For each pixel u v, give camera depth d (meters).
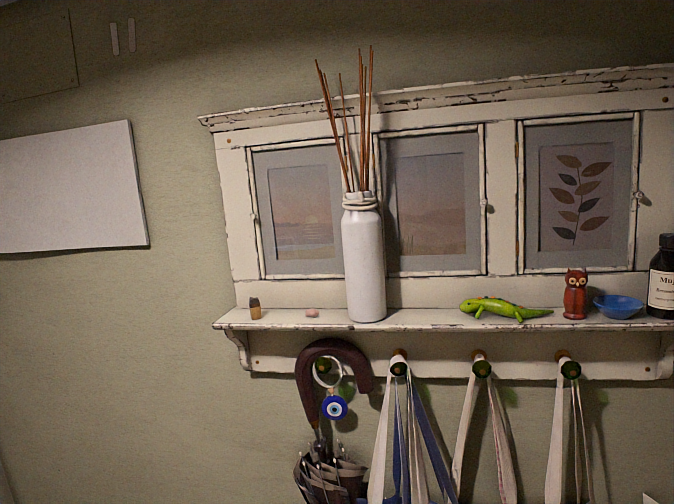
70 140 0.777
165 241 0.790
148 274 0.815
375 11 0.620
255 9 0.660
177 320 0.822
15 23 0.768
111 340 0.874
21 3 0.756
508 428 0.711
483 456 0.733
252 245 0.727
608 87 0.548
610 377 0.634
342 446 0.796
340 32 0.638
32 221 0.829
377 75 0.639
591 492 0.644
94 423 0.941
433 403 0.734
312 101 0.628
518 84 0.566
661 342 0.601
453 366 0.690
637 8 0.539
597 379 0.639
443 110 0.610
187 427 0.876
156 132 0.746
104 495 0.990
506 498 0.713
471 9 0.589
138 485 0.952
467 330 0.600
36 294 0.899
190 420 0.870
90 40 0.738
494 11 0.583
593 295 0.615
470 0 0.587
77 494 1.015
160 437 0.901
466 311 0.625
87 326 0.882
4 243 0.855
